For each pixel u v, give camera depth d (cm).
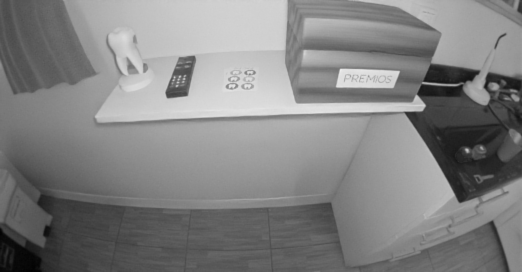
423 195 49.6
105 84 61.7
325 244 110.3
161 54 57.3
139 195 114.2
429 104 56.6
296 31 36.4
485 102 57.3
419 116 52.5
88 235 103.0
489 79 65.1
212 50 58.3
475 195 35.1
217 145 86.5
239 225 118.5
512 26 49.7
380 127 72.7
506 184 36.6
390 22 31.7
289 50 45.4
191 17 50.9
